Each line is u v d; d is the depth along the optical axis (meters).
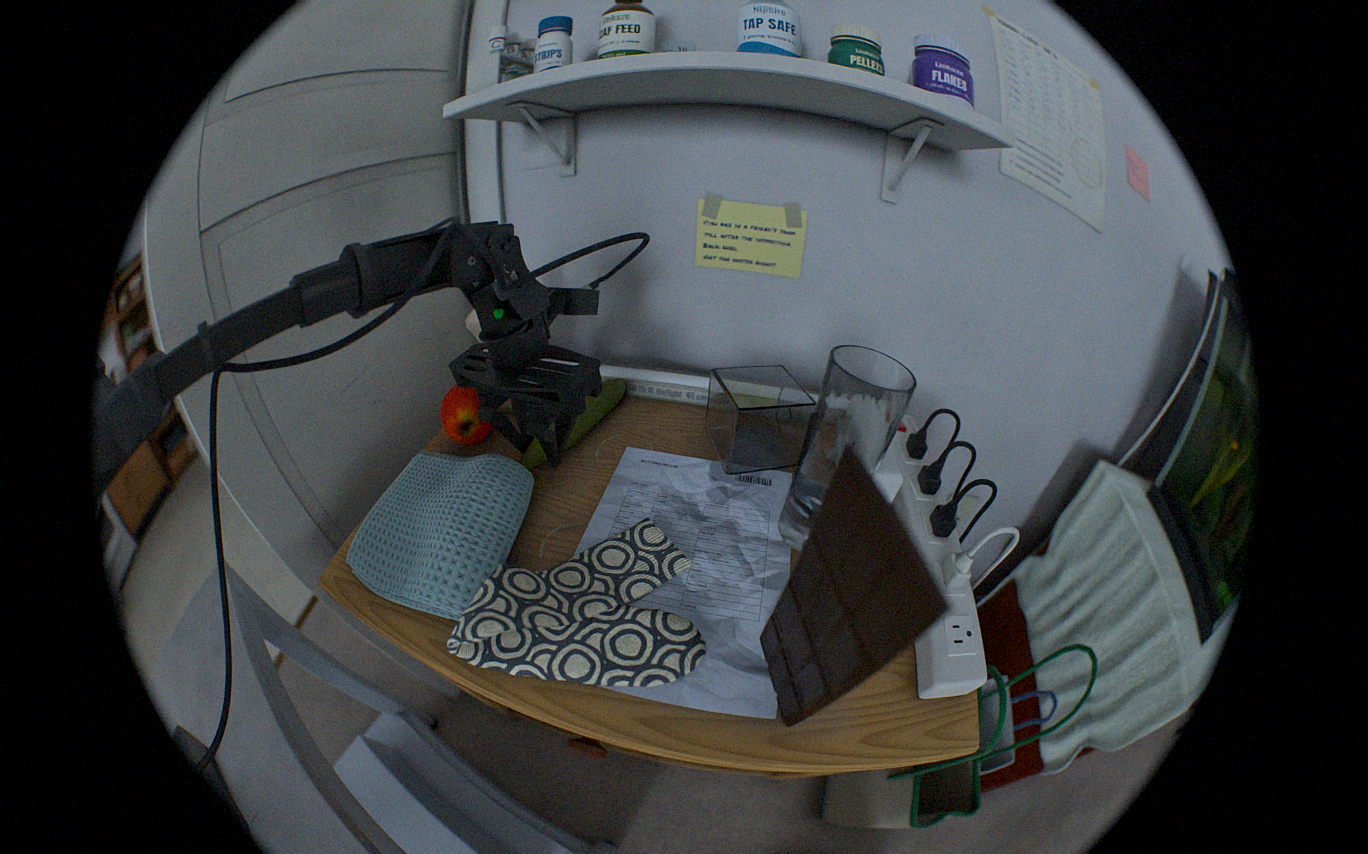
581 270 0.463
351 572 0.246
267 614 0.215
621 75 0.199
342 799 0.085
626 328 0.505
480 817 0.308
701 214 0.388
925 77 0.155
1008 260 0.306
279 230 0.170
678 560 0.282
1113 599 0.219
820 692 0.141
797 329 0.453
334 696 0.482
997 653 0.480
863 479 0.119
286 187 0.152
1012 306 0.338
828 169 0.320
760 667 0.220
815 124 0.289
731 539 0.308
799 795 0.460
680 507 0.334
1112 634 0.195
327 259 0.247
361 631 0.359
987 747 0.168
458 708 0.567
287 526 0.254
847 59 0.175
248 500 0.200
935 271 0.354
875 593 0.107
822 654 0.142
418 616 0.229
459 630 0.188
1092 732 0.134
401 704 0.433
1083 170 0.163
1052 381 0.370
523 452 0.362
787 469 0.377
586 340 0.530
